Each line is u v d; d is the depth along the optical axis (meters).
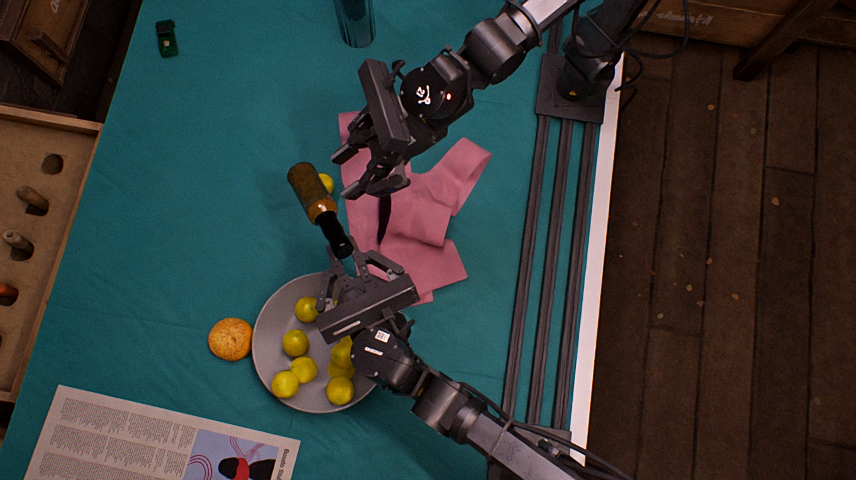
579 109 1.136
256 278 1.079
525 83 1.176
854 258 1.963
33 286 1.300
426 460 1.010
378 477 1.003
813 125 2.073
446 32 1.200
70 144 1.378
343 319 0.713
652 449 1.816
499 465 0.656
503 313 1.070
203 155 1.132
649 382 1.862
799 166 2.037
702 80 2.107
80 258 1.083
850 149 2.053
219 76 1.171
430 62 0.688
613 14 0.924
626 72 2.113
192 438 1.013
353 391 0.977
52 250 1.321
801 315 1.917
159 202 1.110
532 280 1.085
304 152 1.136
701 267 1.950
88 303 1.064
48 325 1.054
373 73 0.744
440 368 1.046
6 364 1.263
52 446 1.008
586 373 1.050
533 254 1.096
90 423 1.017
